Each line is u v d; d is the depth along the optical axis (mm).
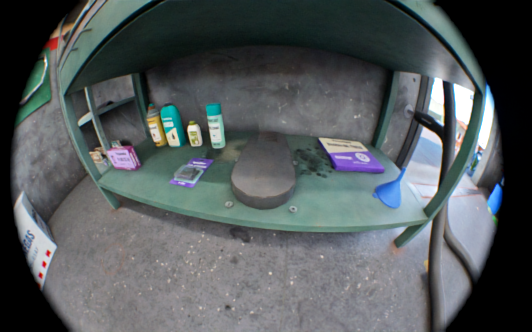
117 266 332
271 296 340
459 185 560
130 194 396
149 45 254
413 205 317
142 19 108
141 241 459
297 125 752
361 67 485
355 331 185
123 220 528
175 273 380
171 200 385
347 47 345
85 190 668
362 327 187
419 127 492
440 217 239
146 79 660
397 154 705
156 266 386
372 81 509
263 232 539
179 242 485
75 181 689
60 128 430
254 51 548
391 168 505
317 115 697
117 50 175
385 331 131
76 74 127
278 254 462
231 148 642
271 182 378
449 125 193
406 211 305
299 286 360
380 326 159
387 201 338
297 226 325
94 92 691
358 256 410
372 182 434
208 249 474
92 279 224
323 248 464
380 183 426
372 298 261
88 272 237
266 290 357
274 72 602
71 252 251
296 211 356
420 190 636
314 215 343
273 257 453
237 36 368
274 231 542
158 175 485
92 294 168
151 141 780
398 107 535
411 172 825
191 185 438
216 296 335
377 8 69
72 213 454
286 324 259
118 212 563
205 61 596
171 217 582
